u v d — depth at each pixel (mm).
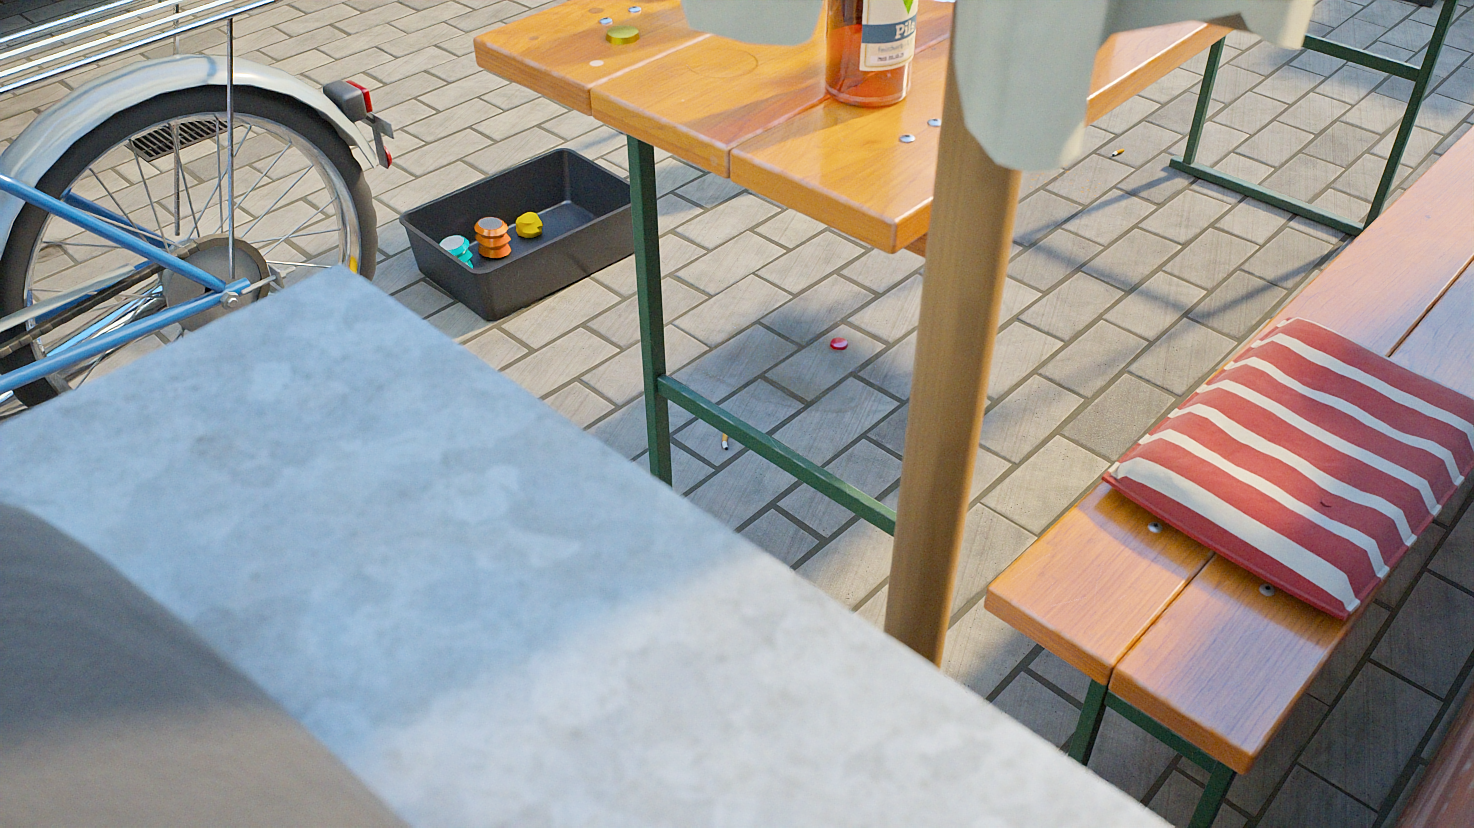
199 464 391
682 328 2012
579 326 2021
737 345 1976
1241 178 2395
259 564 357
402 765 304
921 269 2146
